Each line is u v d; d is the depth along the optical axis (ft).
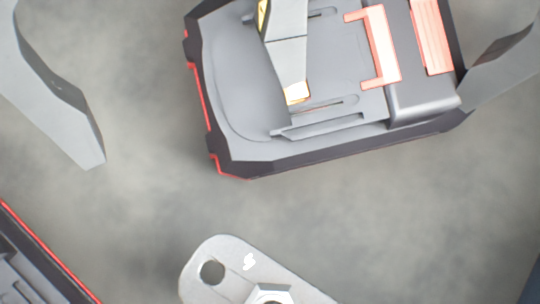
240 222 2.177
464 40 2.190
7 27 1.703
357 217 2.178
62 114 1.755
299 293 1.865
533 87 2.187
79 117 1.760
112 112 2.185
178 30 2.191
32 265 2.015
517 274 2.174
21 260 2.016
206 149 2.182
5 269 1.965
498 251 2.175
